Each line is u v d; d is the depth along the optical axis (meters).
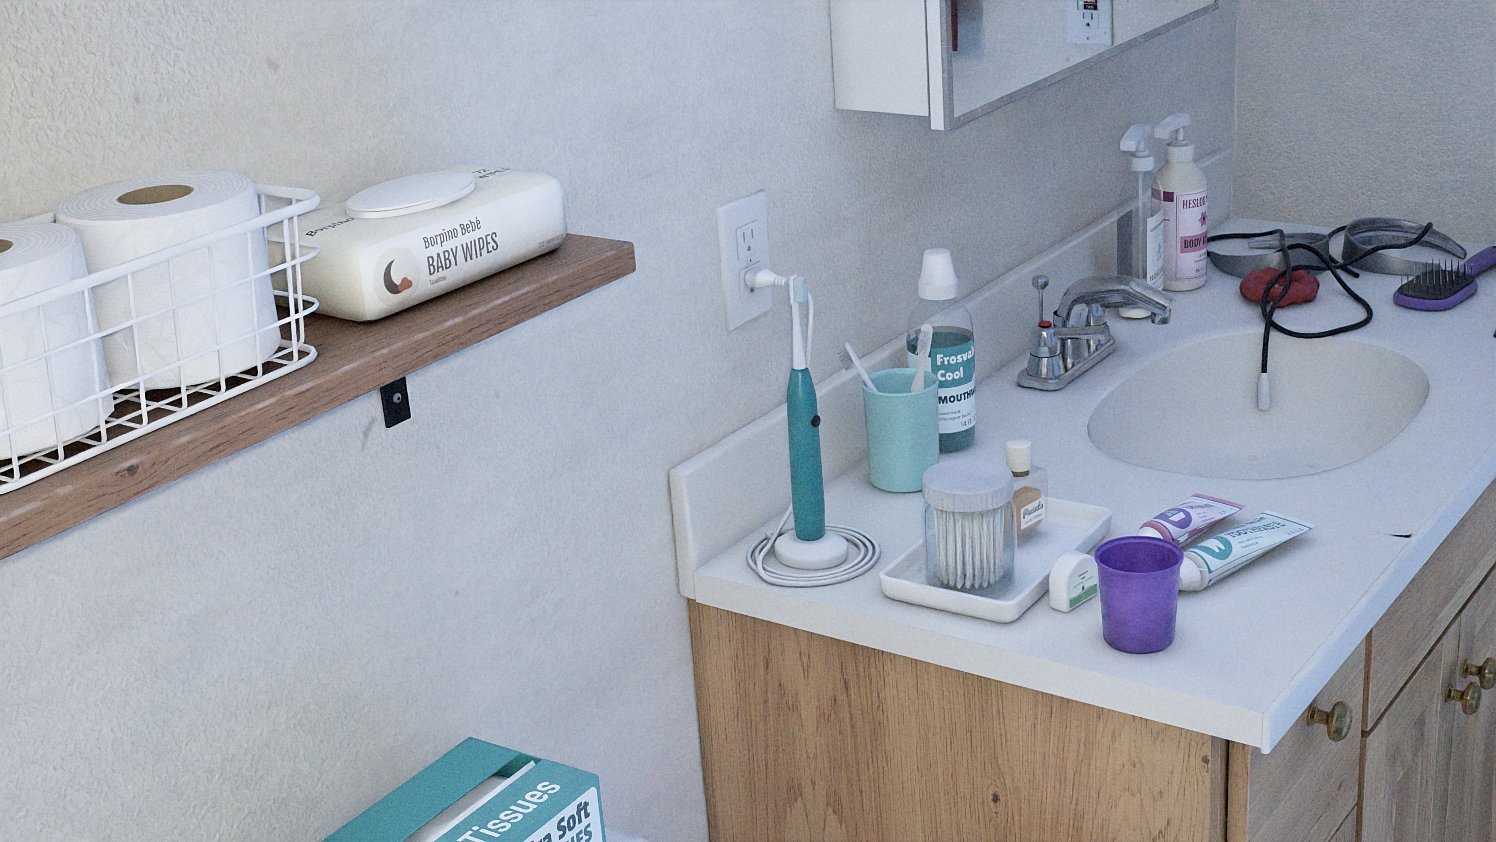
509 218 1.319
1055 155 2.267
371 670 1.481
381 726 1.500
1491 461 1.891
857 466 1.964
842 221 1.918
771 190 1.811
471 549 1.552
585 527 1.666
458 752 1.493
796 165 1.838
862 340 1.984
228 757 1.378
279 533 1.384
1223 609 1.629
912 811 1.729
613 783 1.757
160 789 1.332
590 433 1.651
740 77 1.744
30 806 1.247
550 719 1.668
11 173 1.164
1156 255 2.298
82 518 1.039
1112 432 2.128
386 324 1.248
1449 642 1.993
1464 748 2.119
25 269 1.018
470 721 1.584
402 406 1.457
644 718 1.780
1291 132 2.648
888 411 1.862
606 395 1.660
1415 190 2.577
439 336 1.238
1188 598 1.652
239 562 1.358
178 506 1.307
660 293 1.699
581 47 1.564
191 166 1.271
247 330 1.146
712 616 1.790
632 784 1.781
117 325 1.058
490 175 1.362
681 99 1.680
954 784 1.690
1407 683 1.894
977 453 1.973
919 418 1.865
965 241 2.125
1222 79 2.632
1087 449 1.963
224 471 1.334
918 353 1.820
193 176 1.181
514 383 1.562
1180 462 2.236
